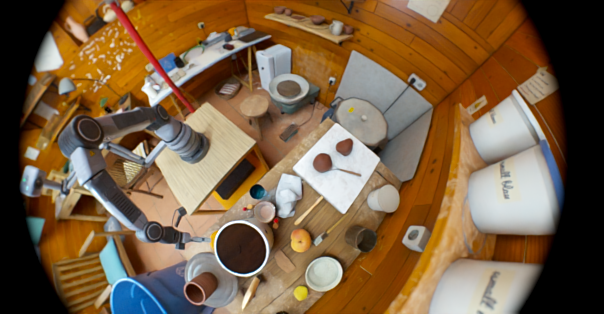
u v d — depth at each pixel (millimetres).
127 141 1215
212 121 821
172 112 1609
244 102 1232
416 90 800
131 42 662
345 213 547
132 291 387
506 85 169
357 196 577
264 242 350
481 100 293
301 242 442
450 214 121
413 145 724
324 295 407
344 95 1398
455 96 522
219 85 1833
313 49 1240
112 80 712
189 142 595
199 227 1159
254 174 1253
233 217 526
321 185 558
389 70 867
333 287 377
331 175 576
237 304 376
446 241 107
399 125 1115
